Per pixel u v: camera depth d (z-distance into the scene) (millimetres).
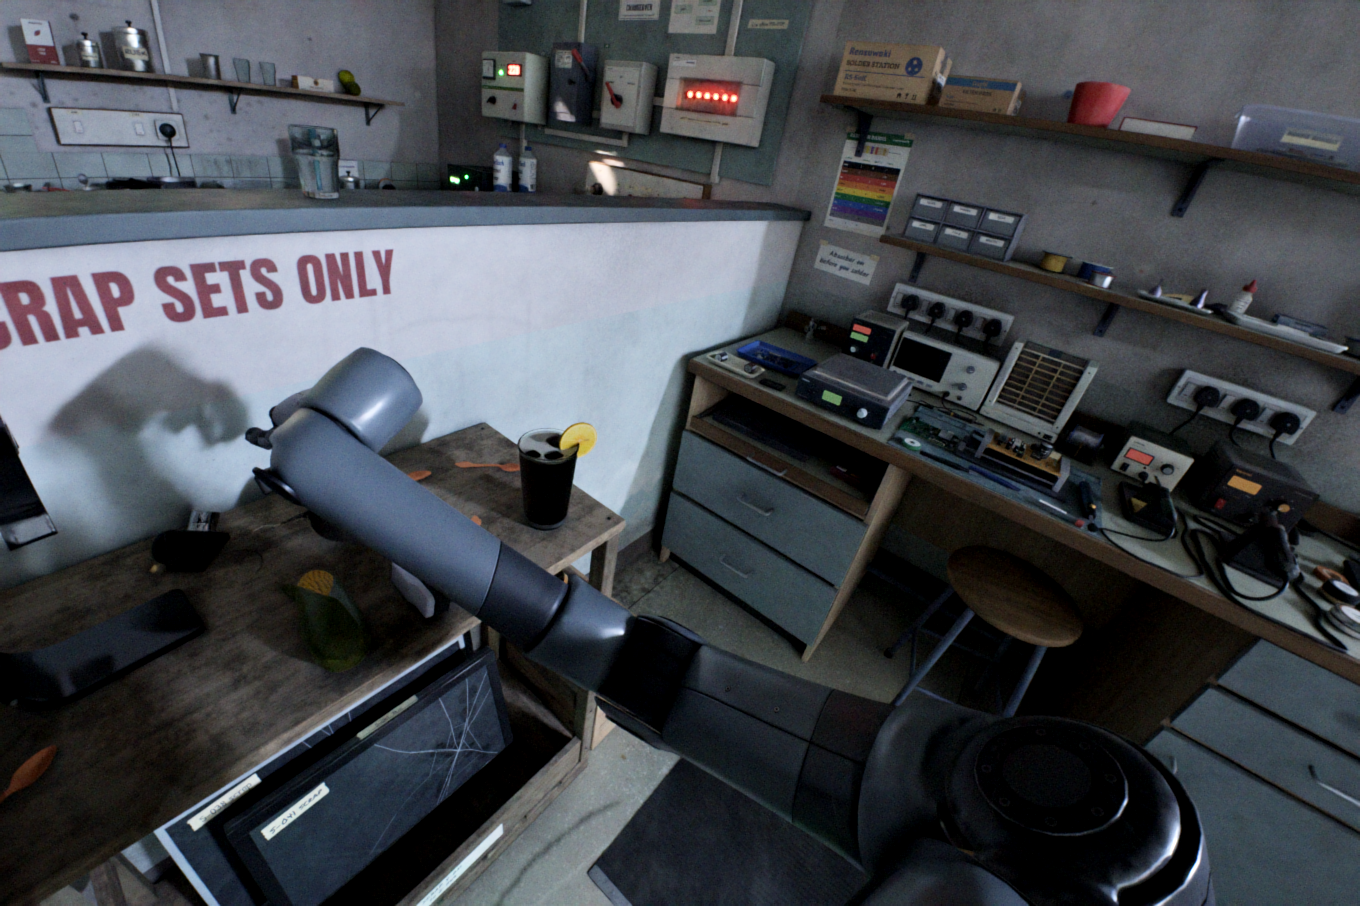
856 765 266
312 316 676
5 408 475
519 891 950
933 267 1495
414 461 846
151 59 1746
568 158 2277
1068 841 183
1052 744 219
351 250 679
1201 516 1058
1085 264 1208
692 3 1683
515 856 998
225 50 2013
